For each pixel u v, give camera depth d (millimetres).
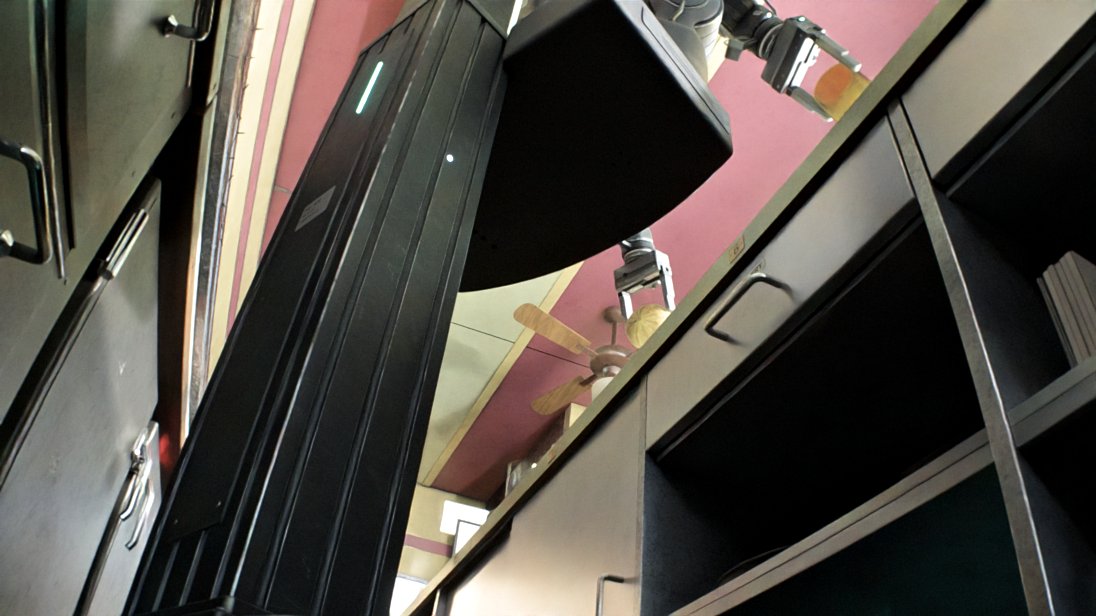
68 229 613
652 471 1146
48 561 832
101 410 915
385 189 630
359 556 476
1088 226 735
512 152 947
